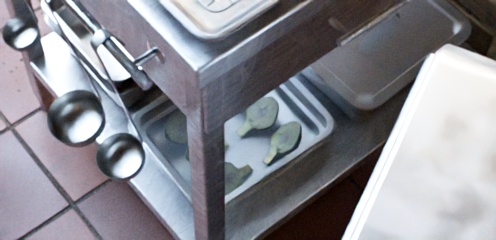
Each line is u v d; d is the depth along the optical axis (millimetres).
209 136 1302
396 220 881
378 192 897
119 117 1857
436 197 895
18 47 1575
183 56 1096
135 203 1978
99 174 2015
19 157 2035
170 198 1760
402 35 1856
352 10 1316
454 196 896
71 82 1901
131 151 1535
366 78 1798
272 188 1775
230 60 1116
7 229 1941
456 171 911
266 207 1753
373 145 1830
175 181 1706
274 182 1782
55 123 1630
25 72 2158
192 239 1715
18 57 2181
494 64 1028
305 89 1821
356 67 1812
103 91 1890
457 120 943
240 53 1120
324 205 1983
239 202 1758
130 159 1532
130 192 1992
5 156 2036
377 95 1771
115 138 1524
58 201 1978
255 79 1263
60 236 1934
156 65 1283
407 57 1827
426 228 877
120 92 1770
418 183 903
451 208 888
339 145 1829
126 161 1532
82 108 1649
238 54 1119
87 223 1954
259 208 1752
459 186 902
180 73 1222
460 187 901
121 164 1531
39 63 1926
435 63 981
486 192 898
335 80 1788
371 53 1831
